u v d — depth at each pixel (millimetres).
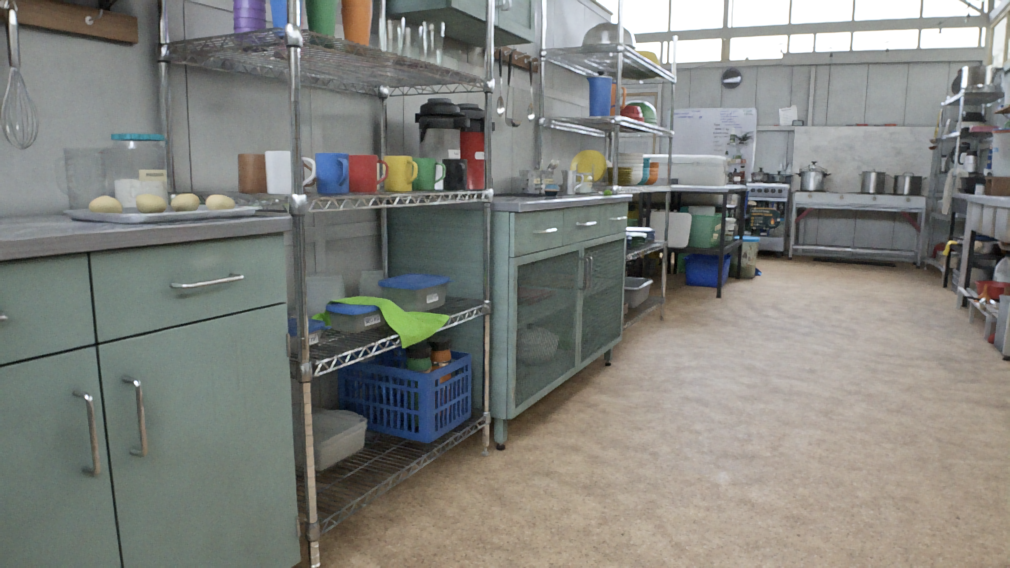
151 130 1577
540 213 2387
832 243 8513
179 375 1181
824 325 4507
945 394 3053
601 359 3595
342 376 2149
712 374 3346
